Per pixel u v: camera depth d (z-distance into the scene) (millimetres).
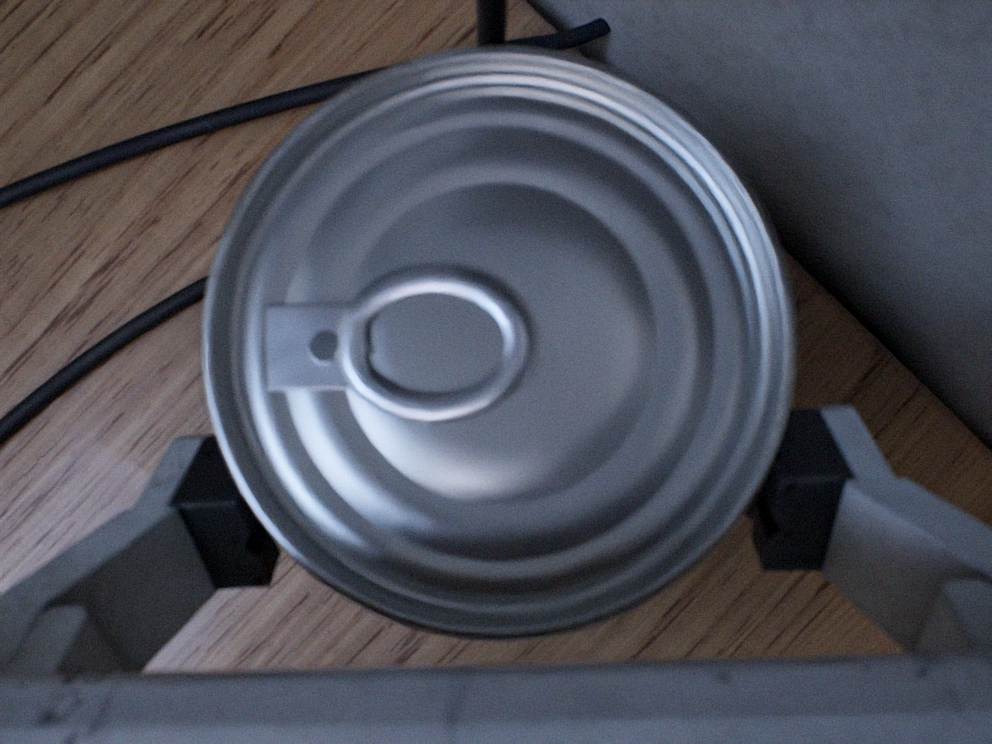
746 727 61
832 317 205
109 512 203
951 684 63
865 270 205
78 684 70
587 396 97
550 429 97
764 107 180
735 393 98
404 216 98
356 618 203
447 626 93
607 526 98
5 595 89
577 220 98
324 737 63
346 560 98
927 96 137
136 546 97
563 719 63
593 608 95
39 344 204
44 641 83
